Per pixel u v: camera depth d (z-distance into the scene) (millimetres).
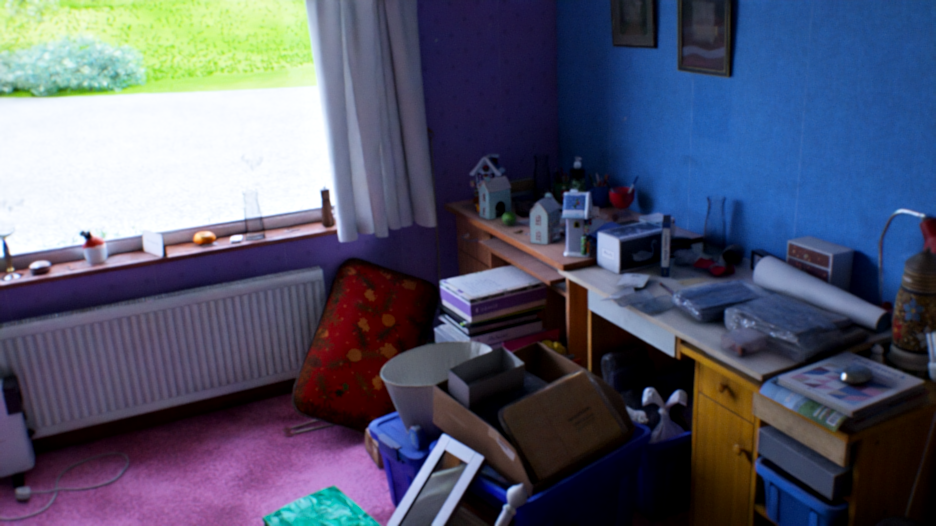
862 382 1973
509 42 3738
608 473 2395
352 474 3071
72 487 3077
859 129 2425
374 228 3524
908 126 2279
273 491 2990
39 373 3156
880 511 2019
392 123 3506
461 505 2355
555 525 2296
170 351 3354
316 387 3273
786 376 2030
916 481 1998
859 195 2465
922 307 2047
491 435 2276
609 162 3621
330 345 3358
